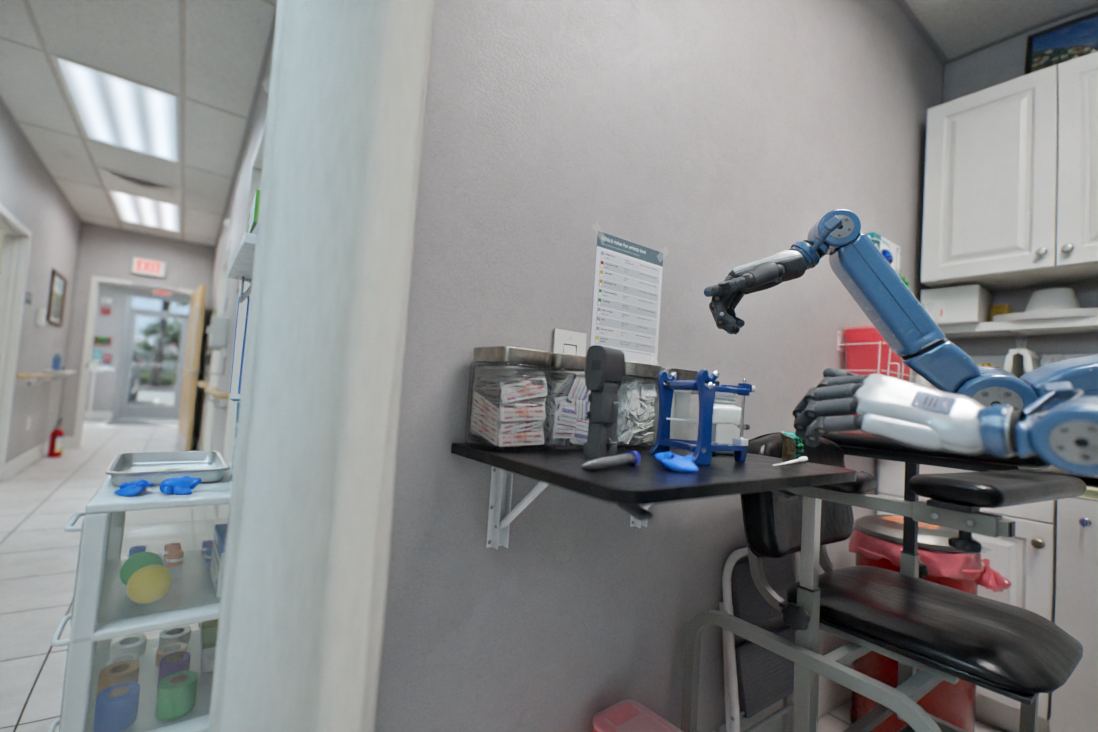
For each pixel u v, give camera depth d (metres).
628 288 1.117
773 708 1.450
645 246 1.152
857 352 1.680
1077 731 1.402
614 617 1.095
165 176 4.300
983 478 0.864
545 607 0.984
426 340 0.838
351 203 0.510
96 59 2.730
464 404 0.880
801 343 1.574
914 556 1.279
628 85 1.120
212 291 6.385
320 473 0.490
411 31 0.533
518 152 0.946
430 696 0.842
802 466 0.871
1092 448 0.523
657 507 1.177
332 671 0.454
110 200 5.017
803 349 1.582
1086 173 1.721
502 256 0.926
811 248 1.003
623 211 1.110
